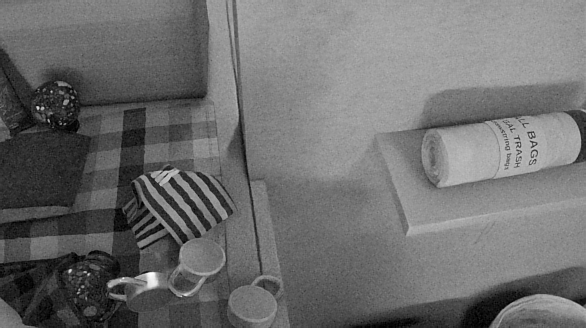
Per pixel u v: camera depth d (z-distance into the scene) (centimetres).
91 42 55.9
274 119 49.5
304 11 39.9
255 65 43.5
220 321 44.9
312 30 41.6
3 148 54.9
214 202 51.0
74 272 40.8
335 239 72.2
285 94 47.1
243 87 45.3
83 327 38.6
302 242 71.0
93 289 40.4
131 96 63.6
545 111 56.9
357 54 44.7
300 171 57.3
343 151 55.8
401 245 78.1
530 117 48.5
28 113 62.6
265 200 54.7
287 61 43.8
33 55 55.9
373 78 47.5
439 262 87.1
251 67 43.6
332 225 68.7
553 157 47.5
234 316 41.8
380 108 51.1
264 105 47.7
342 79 46.8
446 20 43.2
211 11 80.2
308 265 77.5
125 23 54.6
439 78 49.1
